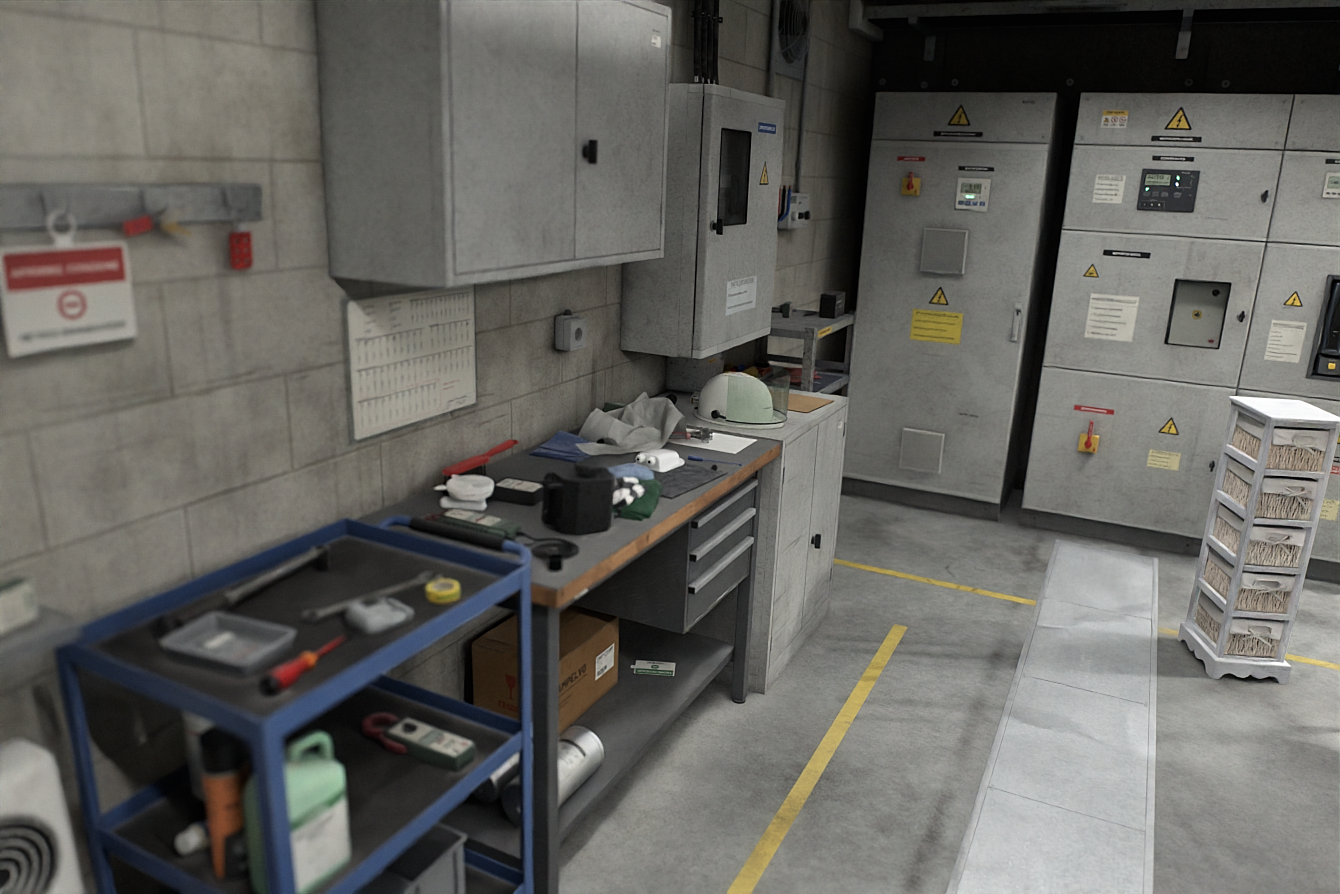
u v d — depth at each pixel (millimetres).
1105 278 4176
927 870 2290
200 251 1643
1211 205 3924
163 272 1586
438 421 2295
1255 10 3928
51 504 1476
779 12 3822
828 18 4303
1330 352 3836
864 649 3367
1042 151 4172
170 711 1734
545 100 1964
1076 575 4053
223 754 1367
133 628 1500
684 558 2422
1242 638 3215
